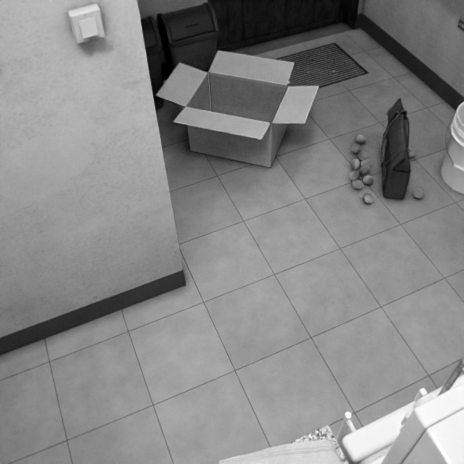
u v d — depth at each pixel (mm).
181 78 2670
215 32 2780
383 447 943
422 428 695
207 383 1924
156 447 1776
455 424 685
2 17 1172
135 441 1791
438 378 1905
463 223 2383
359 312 2099
